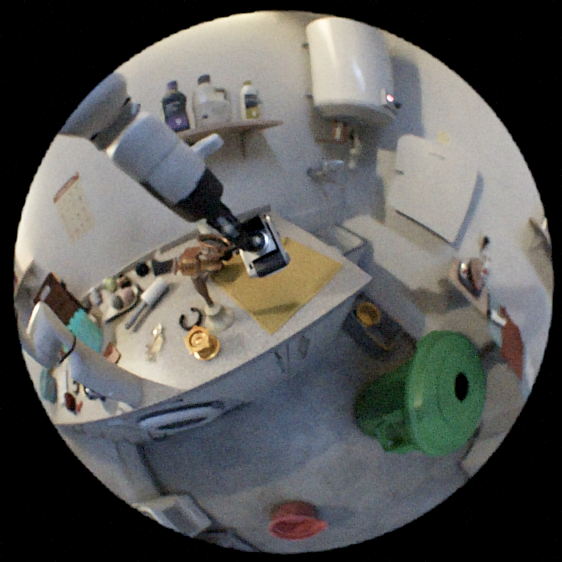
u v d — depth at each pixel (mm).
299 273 513
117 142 51
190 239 723
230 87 329
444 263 691
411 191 602
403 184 621
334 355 1160
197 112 306
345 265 533
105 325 369
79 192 212
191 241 712
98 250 424
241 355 338
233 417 851
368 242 1209
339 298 438
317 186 969
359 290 470
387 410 457
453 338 427
